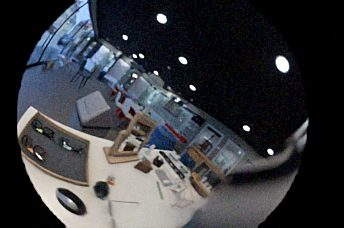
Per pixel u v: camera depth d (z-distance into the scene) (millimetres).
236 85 1235
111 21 1354
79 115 532
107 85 5005
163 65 2891
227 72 1182
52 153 115
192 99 3937
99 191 148
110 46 3944
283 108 410
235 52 711
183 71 2370
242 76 951
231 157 5121
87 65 3538
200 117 3960
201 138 6513
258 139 1580
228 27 439
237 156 4852
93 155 303
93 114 571
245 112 1535
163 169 648
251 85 900
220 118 3133
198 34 890
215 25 544
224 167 5111
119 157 415
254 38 279
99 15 961
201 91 2640
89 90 2370
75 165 182
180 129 4368
